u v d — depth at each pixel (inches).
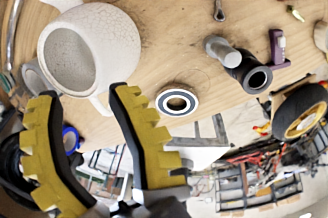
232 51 3.24
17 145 13.38
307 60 4.05
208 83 7.16
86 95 4.49
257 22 3.76
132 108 2.61
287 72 5.36
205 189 137.76
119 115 2.78
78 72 6.06
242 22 4.02
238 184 114.65
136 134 2.28
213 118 23.21
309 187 39.76
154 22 4.72
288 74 5.44
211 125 66.35
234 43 5.00
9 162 10.49
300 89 16.83
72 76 5.67
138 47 4.44
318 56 3.30
